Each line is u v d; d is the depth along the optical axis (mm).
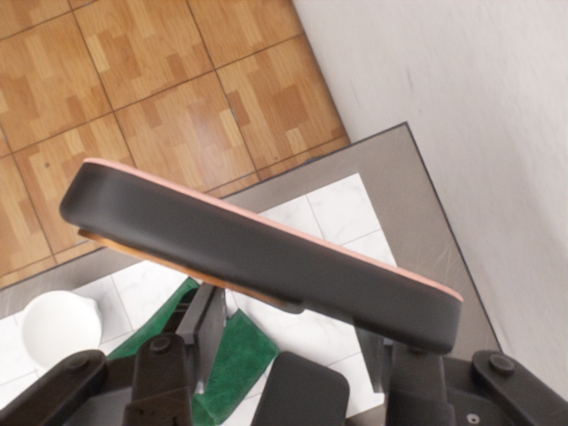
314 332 312
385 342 90
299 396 278
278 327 312
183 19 1271
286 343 312
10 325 313
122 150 1269
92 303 284
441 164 657
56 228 1268
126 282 313
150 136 1269
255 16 1270
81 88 1271
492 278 641
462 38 460
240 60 1269
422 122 664
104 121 1270
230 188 1266
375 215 312
